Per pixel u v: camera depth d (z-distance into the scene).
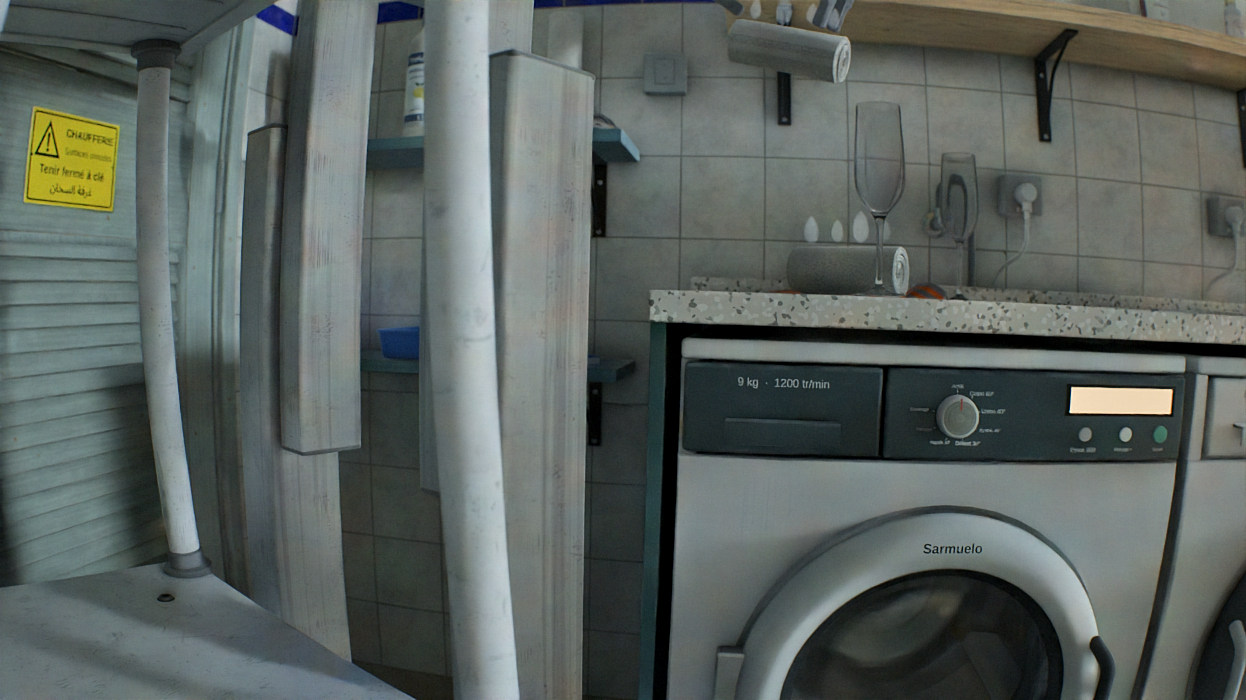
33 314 0.949
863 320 0.825
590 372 1.293
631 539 1.502
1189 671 0.779
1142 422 0.780
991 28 1.200
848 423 0.842
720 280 1.398
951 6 1.137
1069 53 1.251
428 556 1.576
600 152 1.367
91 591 0.604
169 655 0.513
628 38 1.450
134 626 0.551
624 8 1.448
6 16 0.485
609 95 1.462
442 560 1.572
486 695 0.407
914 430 0.830
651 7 1.439
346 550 1.610
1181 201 1.276
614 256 1.478
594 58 1.463
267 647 0.556
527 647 0.509
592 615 1.524
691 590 0.886
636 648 1.513
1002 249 1.353
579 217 0.527
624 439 1.494
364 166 0.689
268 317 0.668
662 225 1.459
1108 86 1.291
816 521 0.858
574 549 0.541
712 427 0.868
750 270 1.438
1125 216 1.303
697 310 0.855
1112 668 0.719
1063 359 0.797
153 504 1.234
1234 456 0.774
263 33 1.458
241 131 1.404
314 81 0.638
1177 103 1.263
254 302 0.676
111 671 0.467
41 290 0.964
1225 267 1.265
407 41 1.525
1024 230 1.344
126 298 1.155
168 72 0.642
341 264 0.678
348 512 1.603
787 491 0.861
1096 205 1.314
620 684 1.524
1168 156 1.276
